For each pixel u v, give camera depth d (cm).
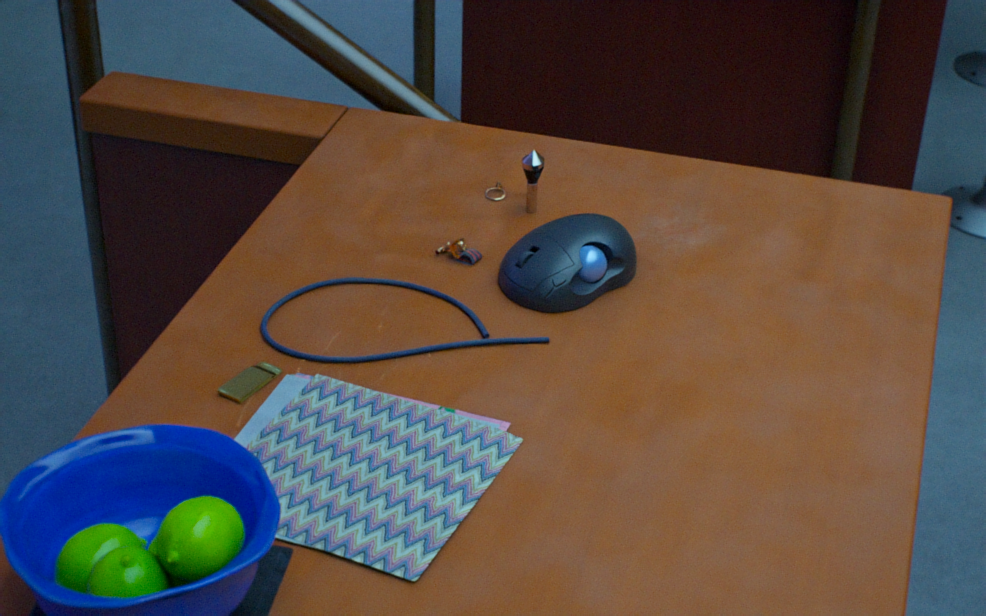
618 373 132.9
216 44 359.4
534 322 138.9
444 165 162.3
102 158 177.3
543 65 310.5
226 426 125.9
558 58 308.9
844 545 115.8
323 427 125.3
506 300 141.8
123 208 180.1
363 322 138.4
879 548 115.6
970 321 332.2
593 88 310.1
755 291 143.8
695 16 296.6
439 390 130.4
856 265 147.8
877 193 159.2
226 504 102.1
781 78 298.2
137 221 180.5
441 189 158.2
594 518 117.7
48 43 358.1
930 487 287.2
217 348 134.8
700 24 297.2
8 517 103.2
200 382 130.7
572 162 163.3
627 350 135.7
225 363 133.0
